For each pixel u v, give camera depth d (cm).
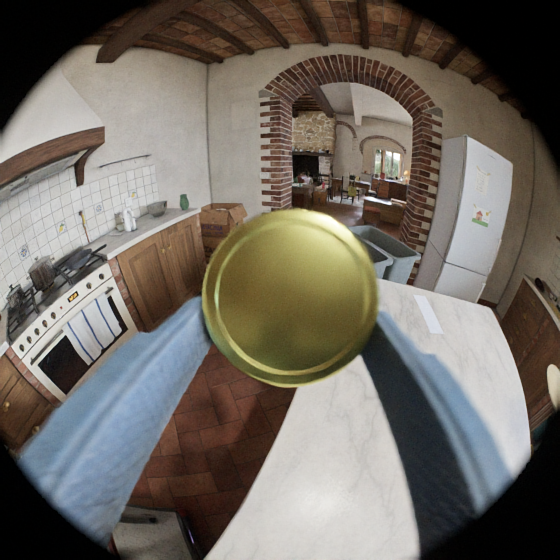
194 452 88.1
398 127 600.4
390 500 16.0
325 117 674.8
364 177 812.6
